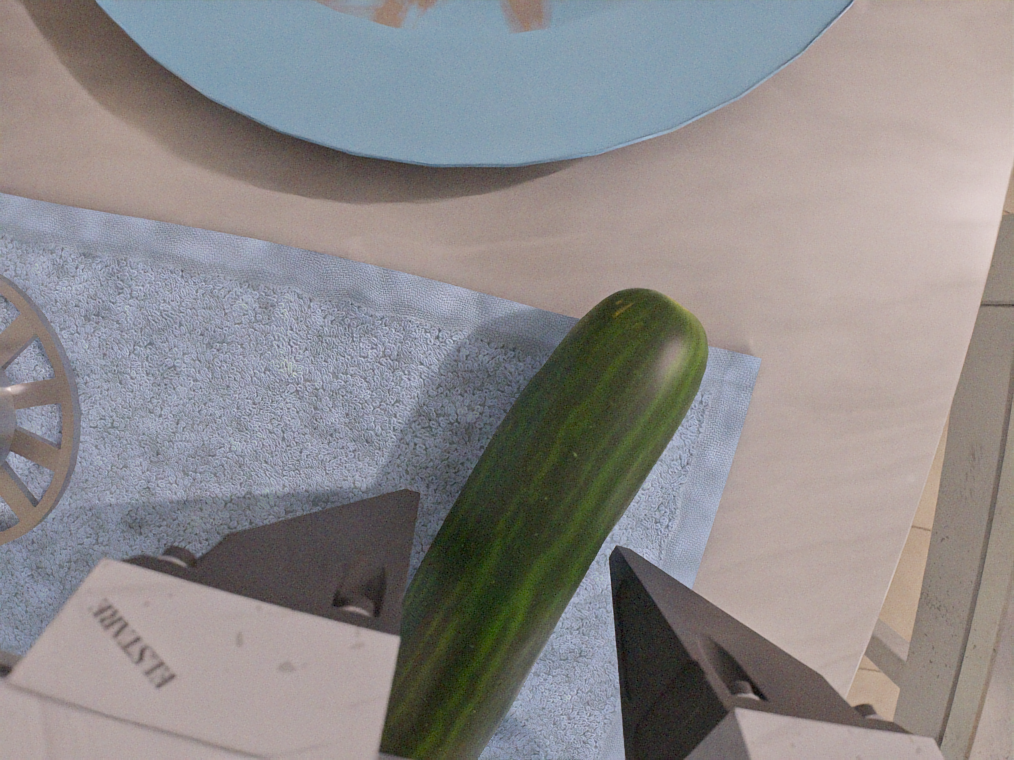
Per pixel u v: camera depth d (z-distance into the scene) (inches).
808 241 6.01
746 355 6.00
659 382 4.53
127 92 5.72
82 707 2.23
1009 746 8.36
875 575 6.51
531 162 5.11
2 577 6.25
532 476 4.79
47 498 5.99
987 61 5.75
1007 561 8.06
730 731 3.29
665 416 4.65
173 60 4.98
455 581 5.00
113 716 2.24
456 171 5.88
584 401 4.67
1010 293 8.24
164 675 2.47
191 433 6.05
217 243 5.80
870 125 5.85
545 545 4.70
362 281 5.86
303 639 2.88
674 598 4.92
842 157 5.89
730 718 3.33
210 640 2.70
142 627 2.63
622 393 4.53
